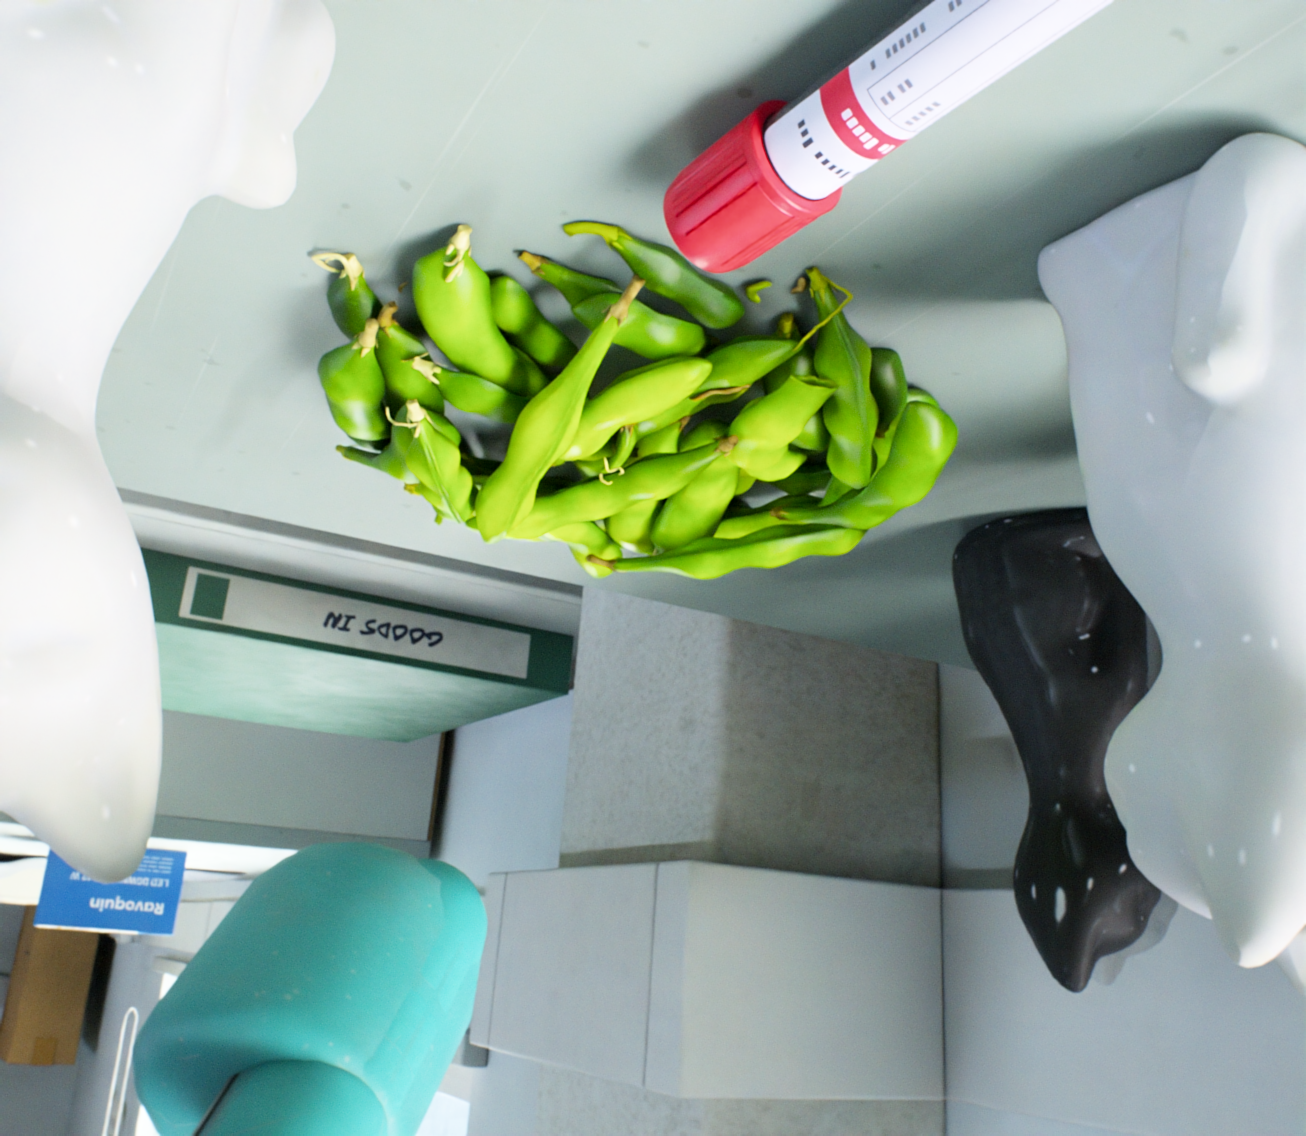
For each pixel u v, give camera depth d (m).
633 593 0.396
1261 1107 0.355
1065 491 0.289
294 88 0.133
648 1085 0.429
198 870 1.443
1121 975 0.408
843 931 0.461
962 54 0.137
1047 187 0.179
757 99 0.164
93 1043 2.993
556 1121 0.536
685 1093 0.413
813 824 0.497
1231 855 0.138
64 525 0.092
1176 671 0.160
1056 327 0.217
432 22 0.154
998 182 0.178
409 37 0.157
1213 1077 0.370
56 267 0.101
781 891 0.452
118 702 0.100
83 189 0.100
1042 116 0.164
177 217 0.111
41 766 0.097
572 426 0.216
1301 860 0.136
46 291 0.101
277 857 1.117
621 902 0.475
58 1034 2.850
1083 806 0.284
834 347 0.210
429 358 0.221
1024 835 0.291
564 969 0.506
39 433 0.095
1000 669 0.299
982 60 0.137
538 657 0.761
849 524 0.249
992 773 0.514
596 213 0.192
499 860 0.968
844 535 0.270
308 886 0.101
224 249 0.210
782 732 0.501
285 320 0.233
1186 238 0.160
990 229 0.190
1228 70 0.153
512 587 0.681
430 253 0.199
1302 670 0.152
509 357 0.218
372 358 0.213
